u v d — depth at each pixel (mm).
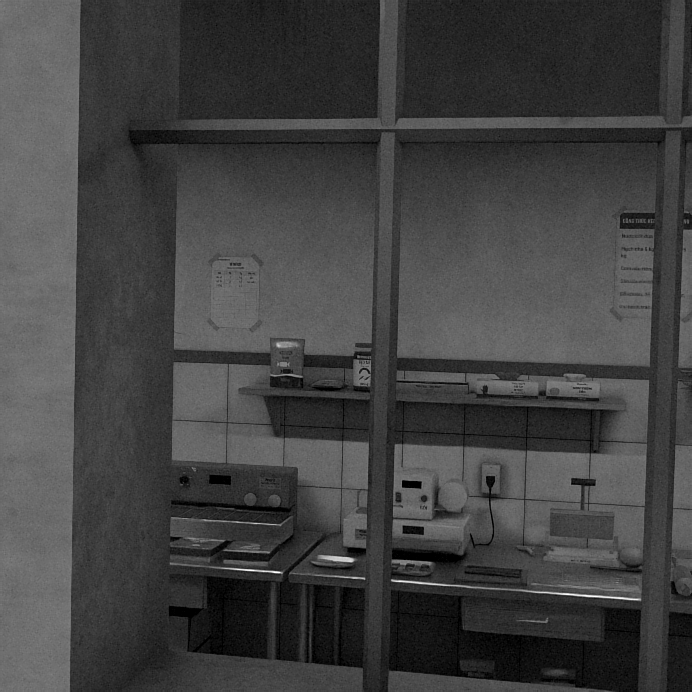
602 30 4395
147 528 567
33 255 481
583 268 4440
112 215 512
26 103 479
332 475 4662
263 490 4511
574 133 487
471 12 4495
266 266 4700
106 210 505
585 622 3788
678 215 480
